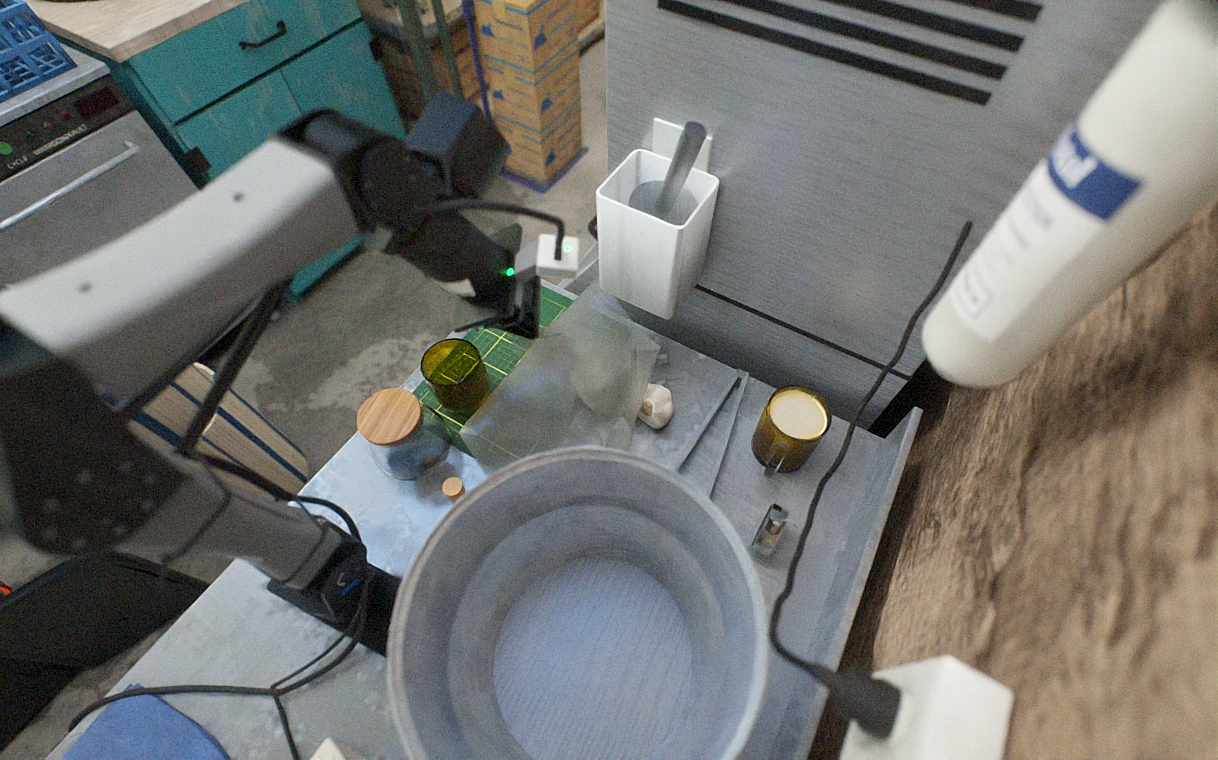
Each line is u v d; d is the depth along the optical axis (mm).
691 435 755
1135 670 253
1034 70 403
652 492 492
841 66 466
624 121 620
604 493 521
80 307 269
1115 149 253
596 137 2539
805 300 681
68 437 268
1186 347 337
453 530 443
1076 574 325
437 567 440
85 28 1254
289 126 354
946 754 296
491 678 581
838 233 587
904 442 655
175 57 1327
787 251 639
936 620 478
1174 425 314
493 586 559
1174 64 225
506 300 493
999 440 543
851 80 470
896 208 534
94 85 1220
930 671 328
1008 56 405
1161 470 310
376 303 1989
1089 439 377
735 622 452
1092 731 267
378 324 1939
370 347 1887
